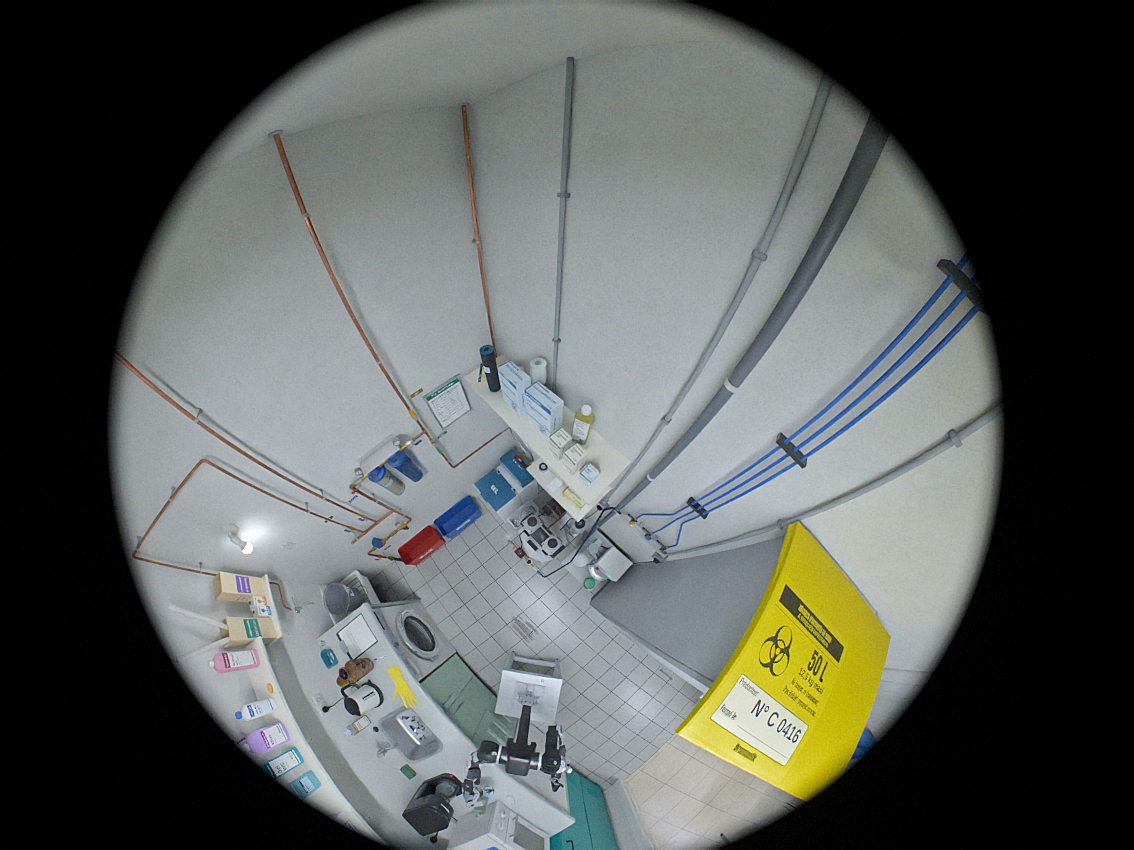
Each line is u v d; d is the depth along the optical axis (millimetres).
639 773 771
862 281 139
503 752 481
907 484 159
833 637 221
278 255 304
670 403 637
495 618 1749
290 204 239
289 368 528
